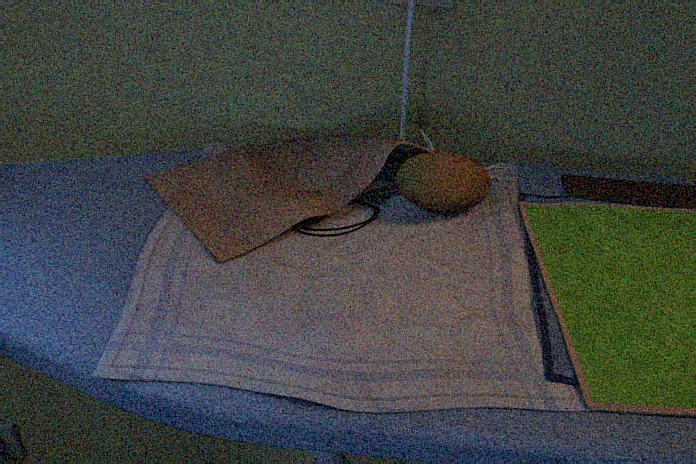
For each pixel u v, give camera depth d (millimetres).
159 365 414
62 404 989
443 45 642
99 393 416
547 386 417
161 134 722
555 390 415
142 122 715
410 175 543
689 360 436
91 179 589
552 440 387
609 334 452
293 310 463
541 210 578
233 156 614
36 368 435
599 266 510
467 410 400
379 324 455
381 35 642
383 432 388
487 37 634
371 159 573
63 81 696
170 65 677
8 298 459
